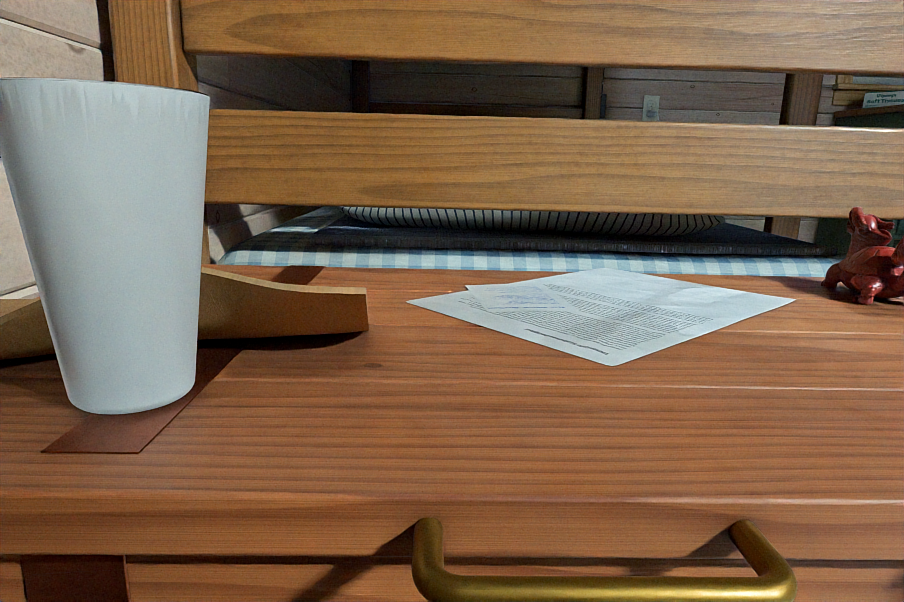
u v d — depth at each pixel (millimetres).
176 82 679
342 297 333
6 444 256
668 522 230
